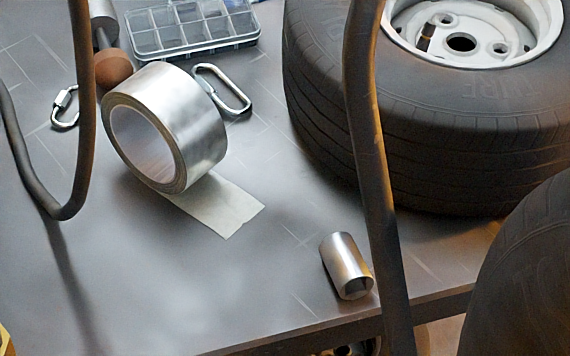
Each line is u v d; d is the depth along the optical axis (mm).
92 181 921
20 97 994
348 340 845
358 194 911
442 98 813
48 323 820
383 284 481
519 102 811
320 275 852
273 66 1024
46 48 1042
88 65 666
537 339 533
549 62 842
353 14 421
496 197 856
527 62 870
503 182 842
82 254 866
